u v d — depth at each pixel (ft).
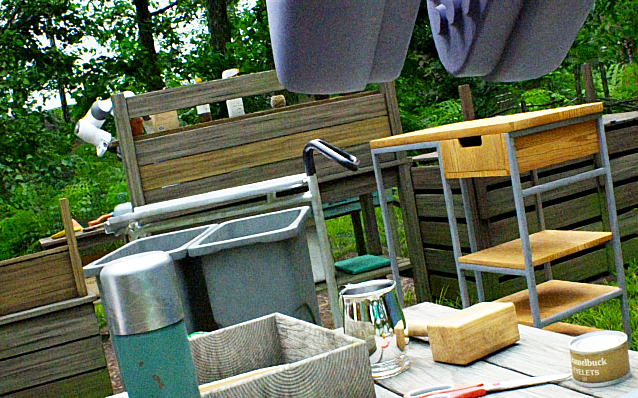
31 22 50.389
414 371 3.753
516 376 3.393
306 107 13.104
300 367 3.182
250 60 97.412
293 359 4.053
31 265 11.112
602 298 10.267
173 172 12.253
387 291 3.743
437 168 14.594
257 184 10.691
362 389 3.307
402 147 11.686
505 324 3.774
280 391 3.145
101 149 13.226
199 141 12.402
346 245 25.192
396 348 3.736
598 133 10.269
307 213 7.591
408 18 0.215
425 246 15.717
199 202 9.646
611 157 17.911
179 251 6.429
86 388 11.288
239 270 6.452
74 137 45.041
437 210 14.908
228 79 12.539
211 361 4.008
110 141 13.385
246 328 4.090
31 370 10.969
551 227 14.185
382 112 13.643
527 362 3.542
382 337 3.706
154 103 12.084
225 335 4.040
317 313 7.469
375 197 20.238
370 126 13.556
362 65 0.229
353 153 13.443
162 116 12.425
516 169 9.578
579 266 14.468
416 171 15.337
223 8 63.887
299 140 13.058
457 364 3.723
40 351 11.029
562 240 10.694
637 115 15.372
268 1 0.239
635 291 13.060
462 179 13.230
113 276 2.572
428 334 3.824
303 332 3.851
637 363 3.212
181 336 2.665
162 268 2.615
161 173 12.179
